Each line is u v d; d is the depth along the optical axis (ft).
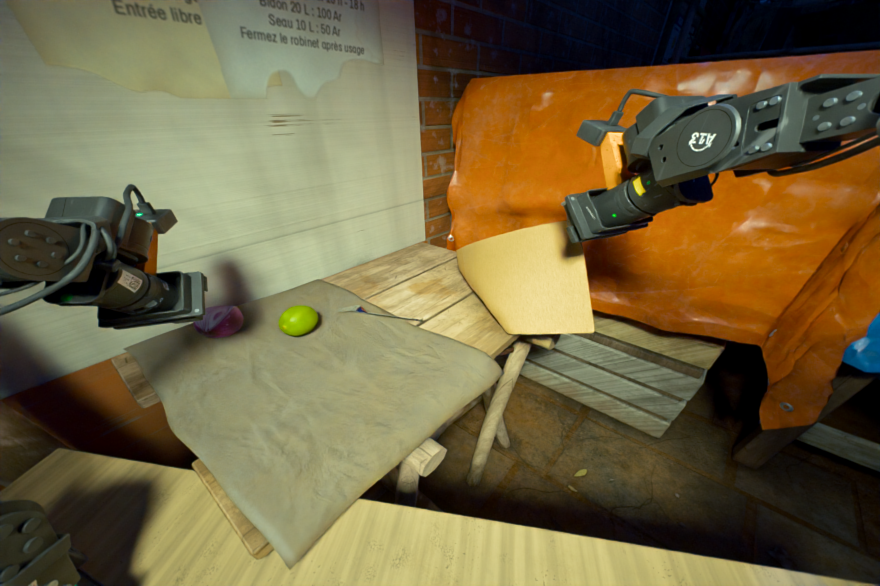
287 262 2.502
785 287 2.043
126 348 1.818
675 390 3.174
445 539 1.084
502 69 3.365
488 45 3.086
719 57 6.044
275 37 1.859
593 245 2.637
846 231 1.812
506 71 3.422
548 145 2.563
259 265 2.352
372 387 1.547
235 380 1.599
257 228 2.234
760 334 2.226
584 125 1.345
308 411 1.427
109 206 1.042
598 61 4.802
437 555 1.045
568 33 3.954
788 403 2.251
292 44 1.933
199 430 1.349
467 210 3.272
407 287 2.422
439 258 2.879
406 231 3.322
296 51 1.962
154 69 1.567
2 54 1.263
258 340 1.872
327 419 1.390
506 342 1.852
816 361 2.077
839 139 0.708
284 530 1.022
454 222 3.466
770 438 3.083
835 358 2.000
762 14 8.760
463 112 2.906
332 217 2.627
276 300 2.260
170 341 1.869
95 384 1.919
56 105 1.406
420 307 2.176
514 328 1.826
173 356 1.754
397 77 2.533
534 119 2.503
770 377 2.249
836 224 1.807
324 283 2.475
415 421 1.372
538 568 1.013
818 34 7.376
